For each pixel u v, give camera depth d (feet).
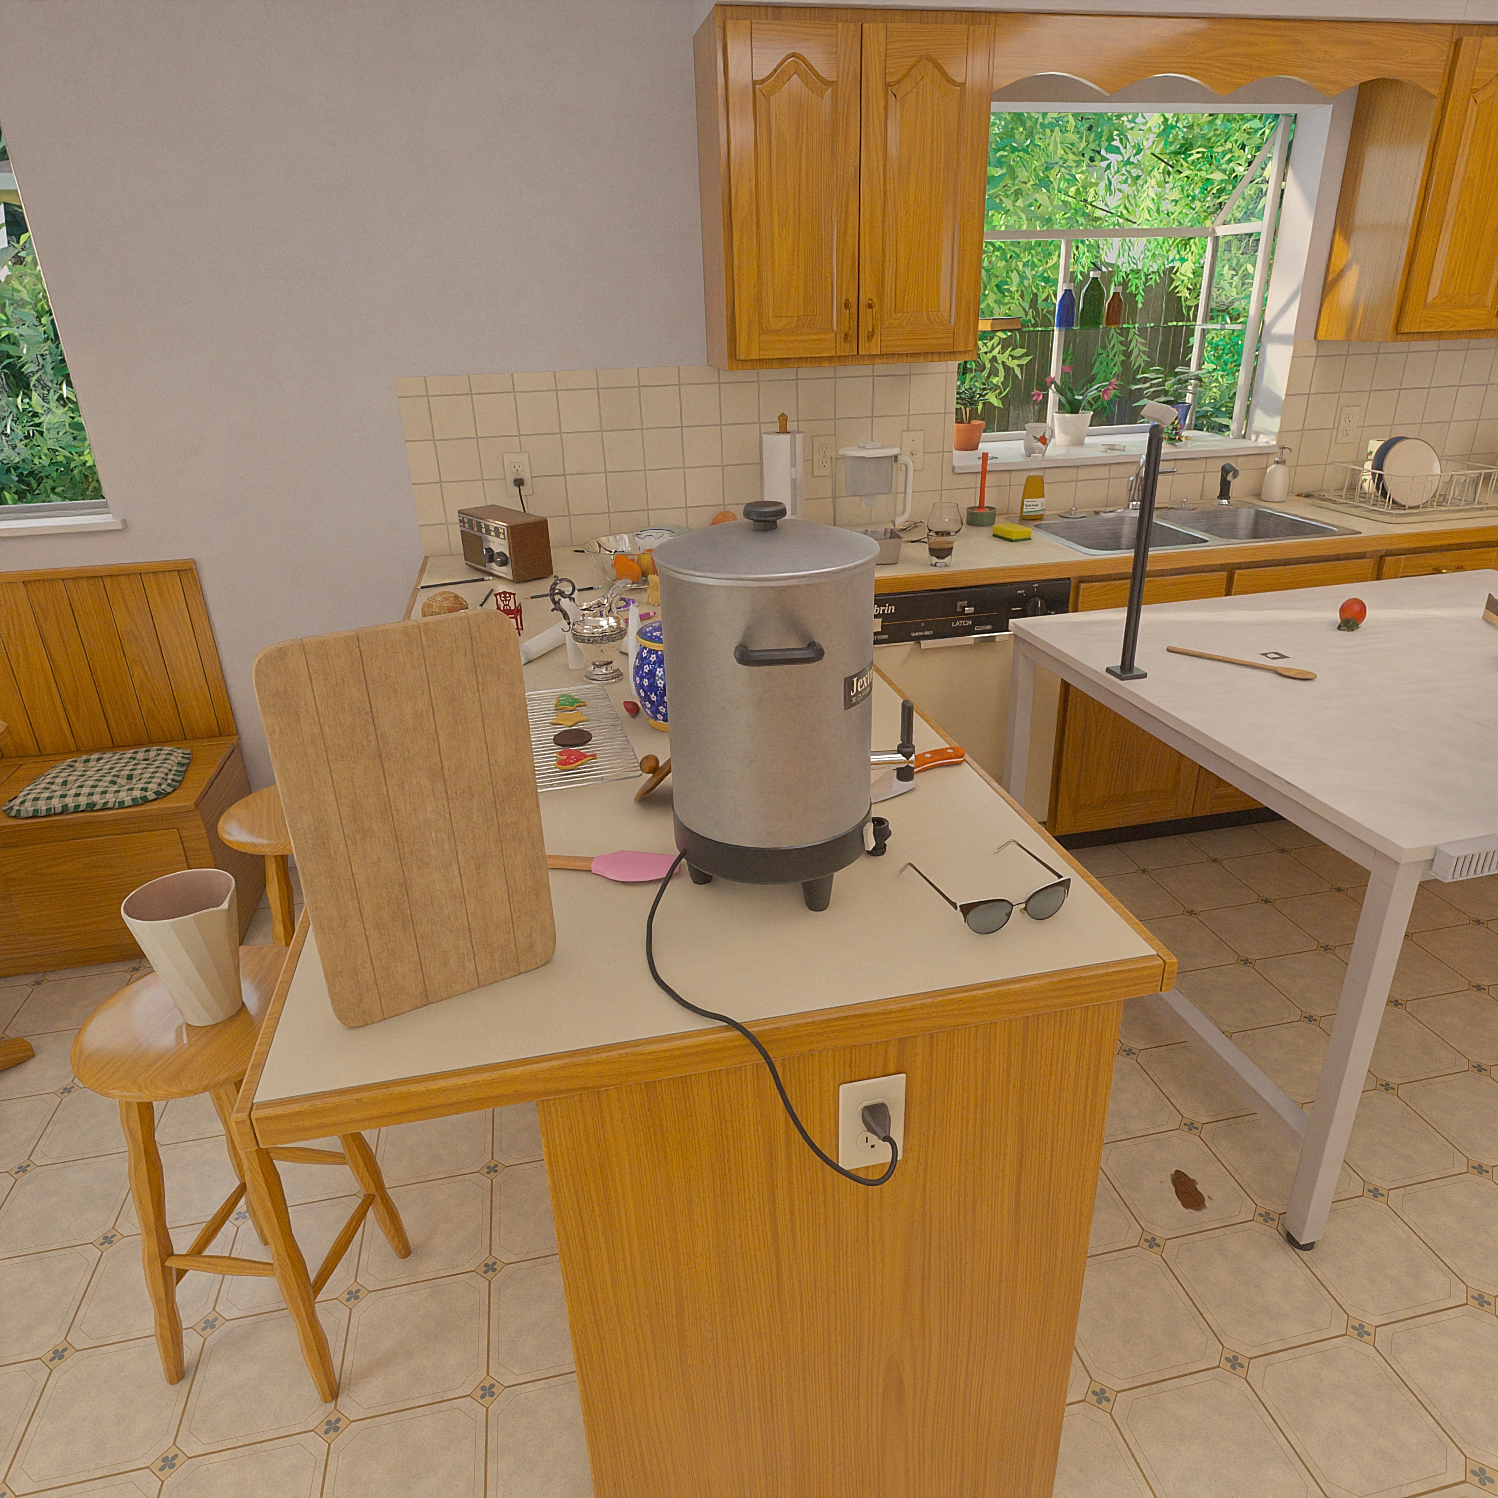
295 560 9.083
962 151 7.985
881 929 3.610
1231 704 6.383
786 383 9.380
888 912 3.708
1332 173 9.742
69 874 8.268
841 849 3.598
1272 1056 7.306
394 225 8.256
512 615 7.426
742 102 7.528
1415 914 8.894
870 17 7.553
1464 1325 5.387
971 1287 3.910
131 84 7.551
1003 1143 3.638
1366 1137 6.590
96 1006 8.213
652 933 3.626
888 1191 3.607
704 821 3.558
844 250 8.078
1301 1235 5.769
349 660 2.794
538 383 8.924
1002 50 7.829
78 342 8.101
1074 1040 3.515
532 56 8.015
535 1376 5.270
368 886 3.042
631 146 8.400
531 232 8.485
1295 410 10.596
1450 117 8.712
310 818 2.886
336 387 8.620
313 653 2.740
